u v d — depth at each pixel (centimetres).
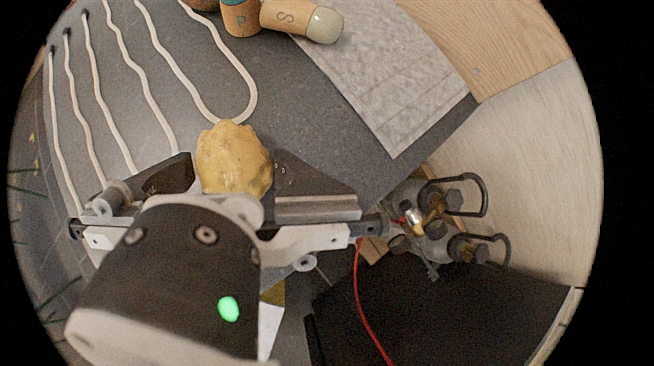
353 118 22.3
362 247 86.5
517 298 29.6
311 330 73.7
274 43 22.0
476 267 47.1
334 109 22.1
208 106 20.9
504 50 15.8
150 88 20.3
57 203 86.0
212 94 21.0
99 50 19.7
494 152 32.3
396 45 23.1
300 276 99.1
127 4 20.4
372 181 22.1
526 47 13.0
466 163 40.8
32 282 75.0
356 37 22.6
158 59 20.6
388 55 22.8
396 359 40.2
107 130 19.5
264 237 9.7
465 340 32.0
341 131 22.1
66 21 18.6
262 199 20.9
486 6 13.8
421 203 45.7
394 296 62.2
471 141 36.1
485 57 18.8
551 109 17.4
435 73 23.4
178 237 5.3
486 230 45.8
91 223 8.3
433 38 23.4
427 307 48.7
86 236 7.7
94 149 19.2
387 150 22.1
